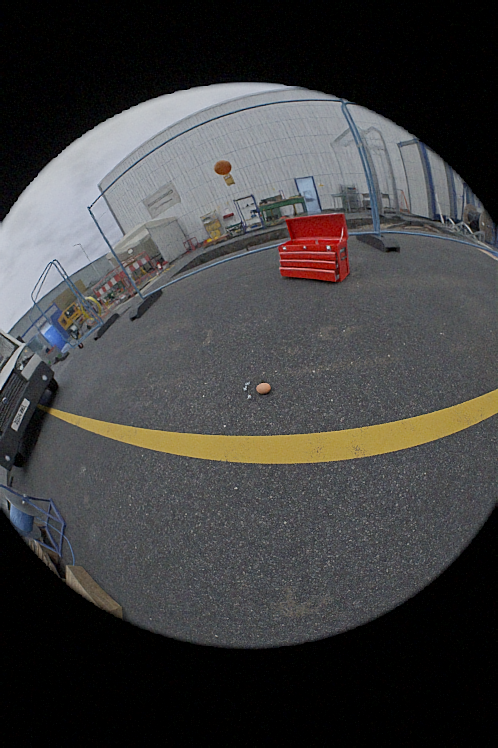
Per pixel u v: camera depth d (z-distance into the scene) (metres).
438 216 2.341
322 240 1.137
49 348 5.898
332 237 1.093
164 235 6.473
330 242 1.103
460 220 1.801
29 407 1.269
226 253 4.813
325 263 1.063
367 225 3.297
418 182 1.998
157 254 8.876
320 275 1.141
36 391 1.437
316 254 1.077
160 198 1.316
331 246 0.964
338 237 1.058
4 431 0.741
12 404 1.029
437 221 2.553
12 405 1.024
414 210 3.220
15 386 1.092
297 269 1.250
